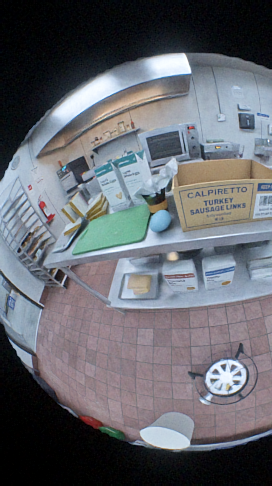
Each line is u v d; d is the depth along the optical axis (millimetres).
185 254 1025
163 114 1529
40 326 991
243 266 1016
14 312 1058
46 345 809
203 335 951
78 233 538
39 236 1148
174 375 751
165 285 1014
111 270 1535
